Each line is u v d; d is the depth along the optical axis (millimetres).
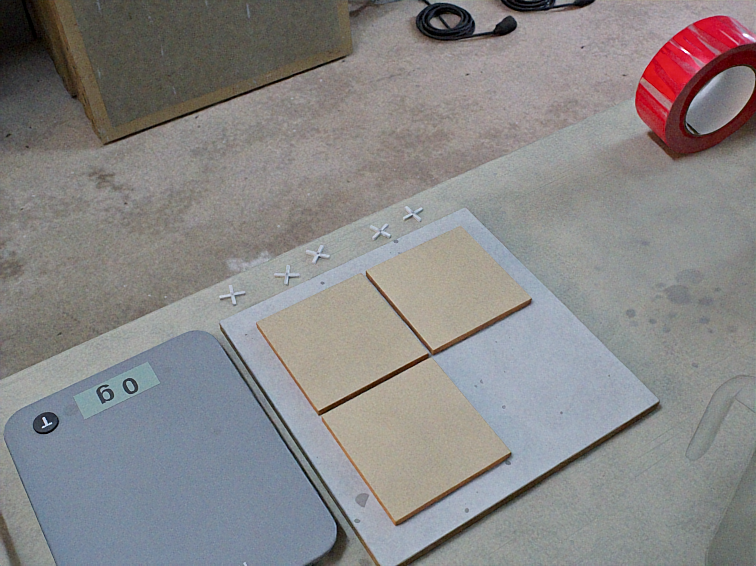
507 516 613
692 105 878
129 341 711
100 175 1875
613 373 678
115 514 593
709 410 671
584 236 791
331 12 2063
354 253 776
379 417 642
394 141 1954
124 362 675
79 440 630
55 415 641
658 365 698
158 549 577
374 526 594
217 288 749
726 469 638
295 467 617
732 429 660
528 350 692
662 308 737
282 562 571
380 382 669
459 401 651
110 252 1728
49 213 1799
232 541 581
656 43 2209
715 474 635
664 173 848
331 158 1915
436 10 2260
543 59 2161
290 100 2048
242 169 1890
